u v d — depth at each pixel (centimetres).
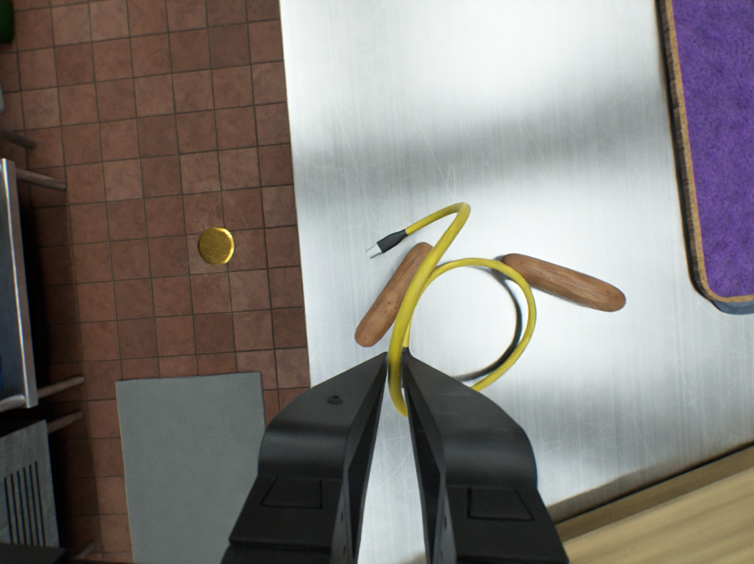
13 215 98.6
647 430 22.1
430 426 7.6
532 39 21.8
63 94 116.6
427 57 22.2
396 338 12.6
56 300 118.5
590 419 22.2
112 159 116.4
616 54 21.6
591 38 21.7
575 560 20.8
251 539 5.3
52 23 116.0
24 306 99.7
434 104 22.2
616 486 22.3
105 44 115.3
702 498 20.3
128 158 116.2
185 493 117.2
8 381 98.7
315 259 22.9
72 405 119.2
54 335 118.8
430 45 22.2
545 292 22.2
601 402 22.2
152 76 115.1
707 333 21.8
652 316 21.9
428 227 22.5
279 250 114.1
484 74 22.0
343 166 22.6
